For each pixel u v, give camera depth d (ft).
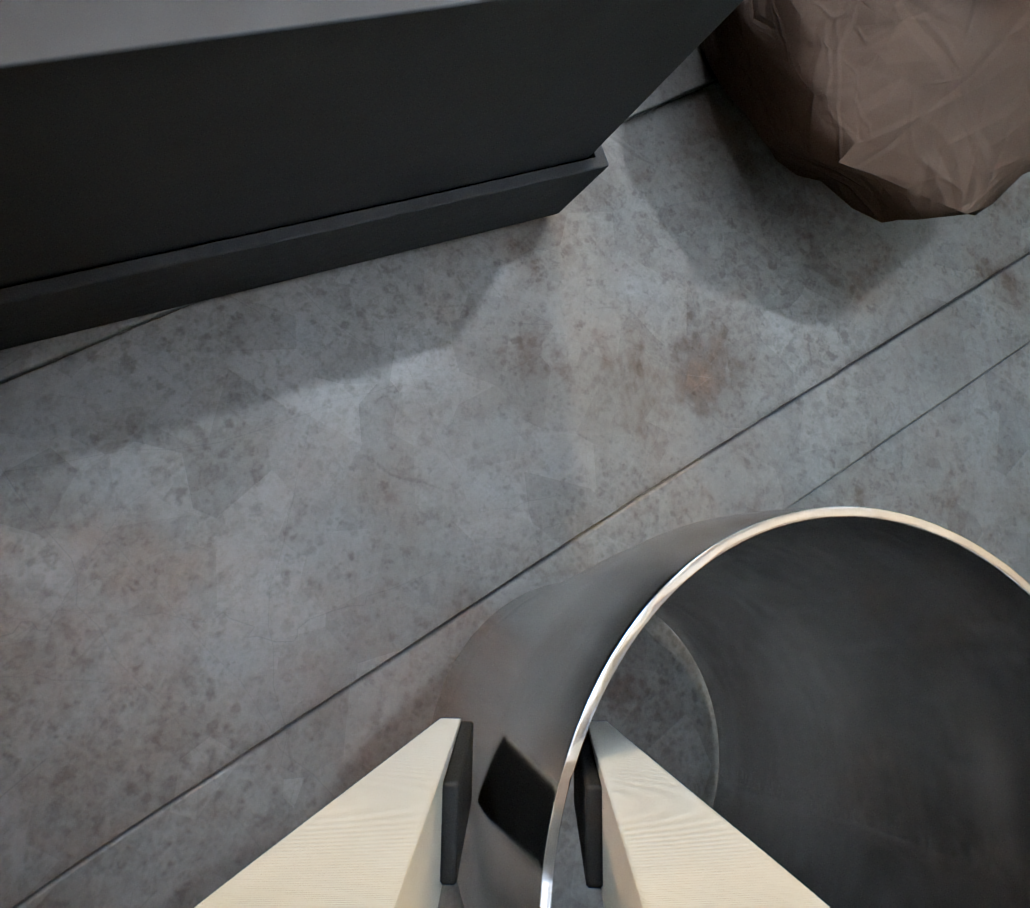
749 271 0.928
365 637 0.723
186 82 0.422
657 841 0.300
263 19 0.404
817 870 0.652
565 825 0.733
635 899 0.265
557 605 0.524
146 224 0.574
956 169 0.783
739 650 0.727
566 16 0.488
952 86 0.755
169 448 0.716
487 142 0.638
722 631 0.730
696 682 0.796
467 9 0.444
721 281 0.914
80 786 0.642
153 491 0.704
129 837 0.635
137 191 0.521
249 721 0.684
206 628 0.691
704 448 0.859
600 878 0.375
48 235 0.540
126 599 0.680
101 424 0.706
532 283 0.849
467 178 0.702
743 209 0.946
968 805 0.577
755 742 0.734
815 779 0.680
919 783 0.608
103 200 0.518
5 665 0.647
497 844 0.423
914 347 0.953
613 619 0.432
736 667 0.739
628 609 0.429
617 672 0.777
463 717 0.593
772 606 0.665
